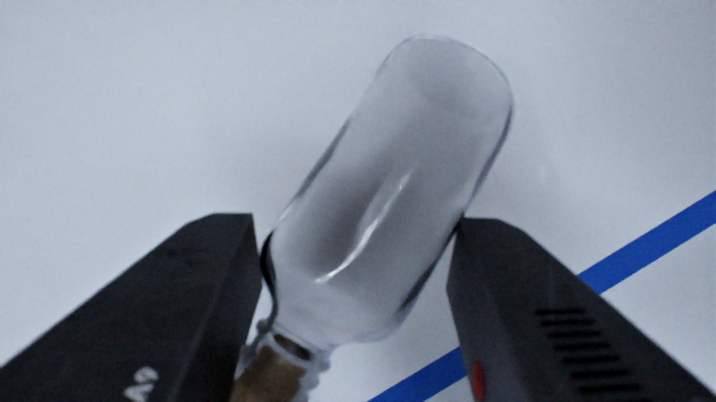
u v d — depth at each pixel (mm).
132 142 180
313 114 180
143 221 178
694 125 181
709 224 179
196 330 69
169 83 181
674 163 180
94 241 178
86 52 181
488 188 179
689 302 178
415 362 176
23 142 179
